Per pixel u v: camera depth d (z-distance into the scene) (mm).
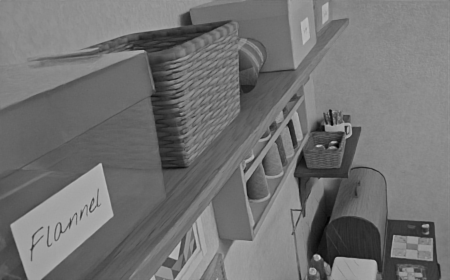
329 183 2194
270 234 1408
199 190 428
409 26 1800
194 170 476
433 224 2033
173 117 457
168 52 430
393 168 2047
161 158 488
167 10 845
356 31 1881
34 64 548
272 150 1245
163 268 789
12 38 519
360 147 2067
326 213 2264
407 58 1848
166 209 403
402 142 1987
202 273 962
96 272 329
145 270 333
